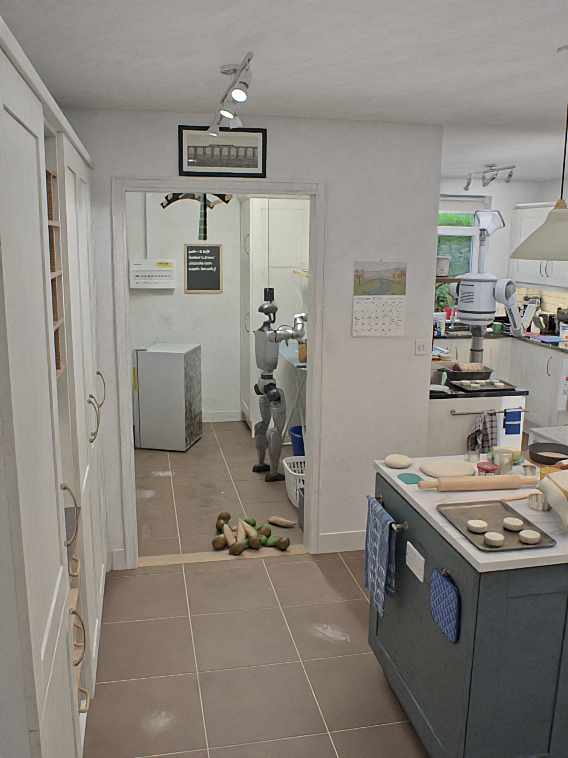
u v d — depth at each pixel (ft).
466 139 13.421
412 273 12.173
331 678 9.189
